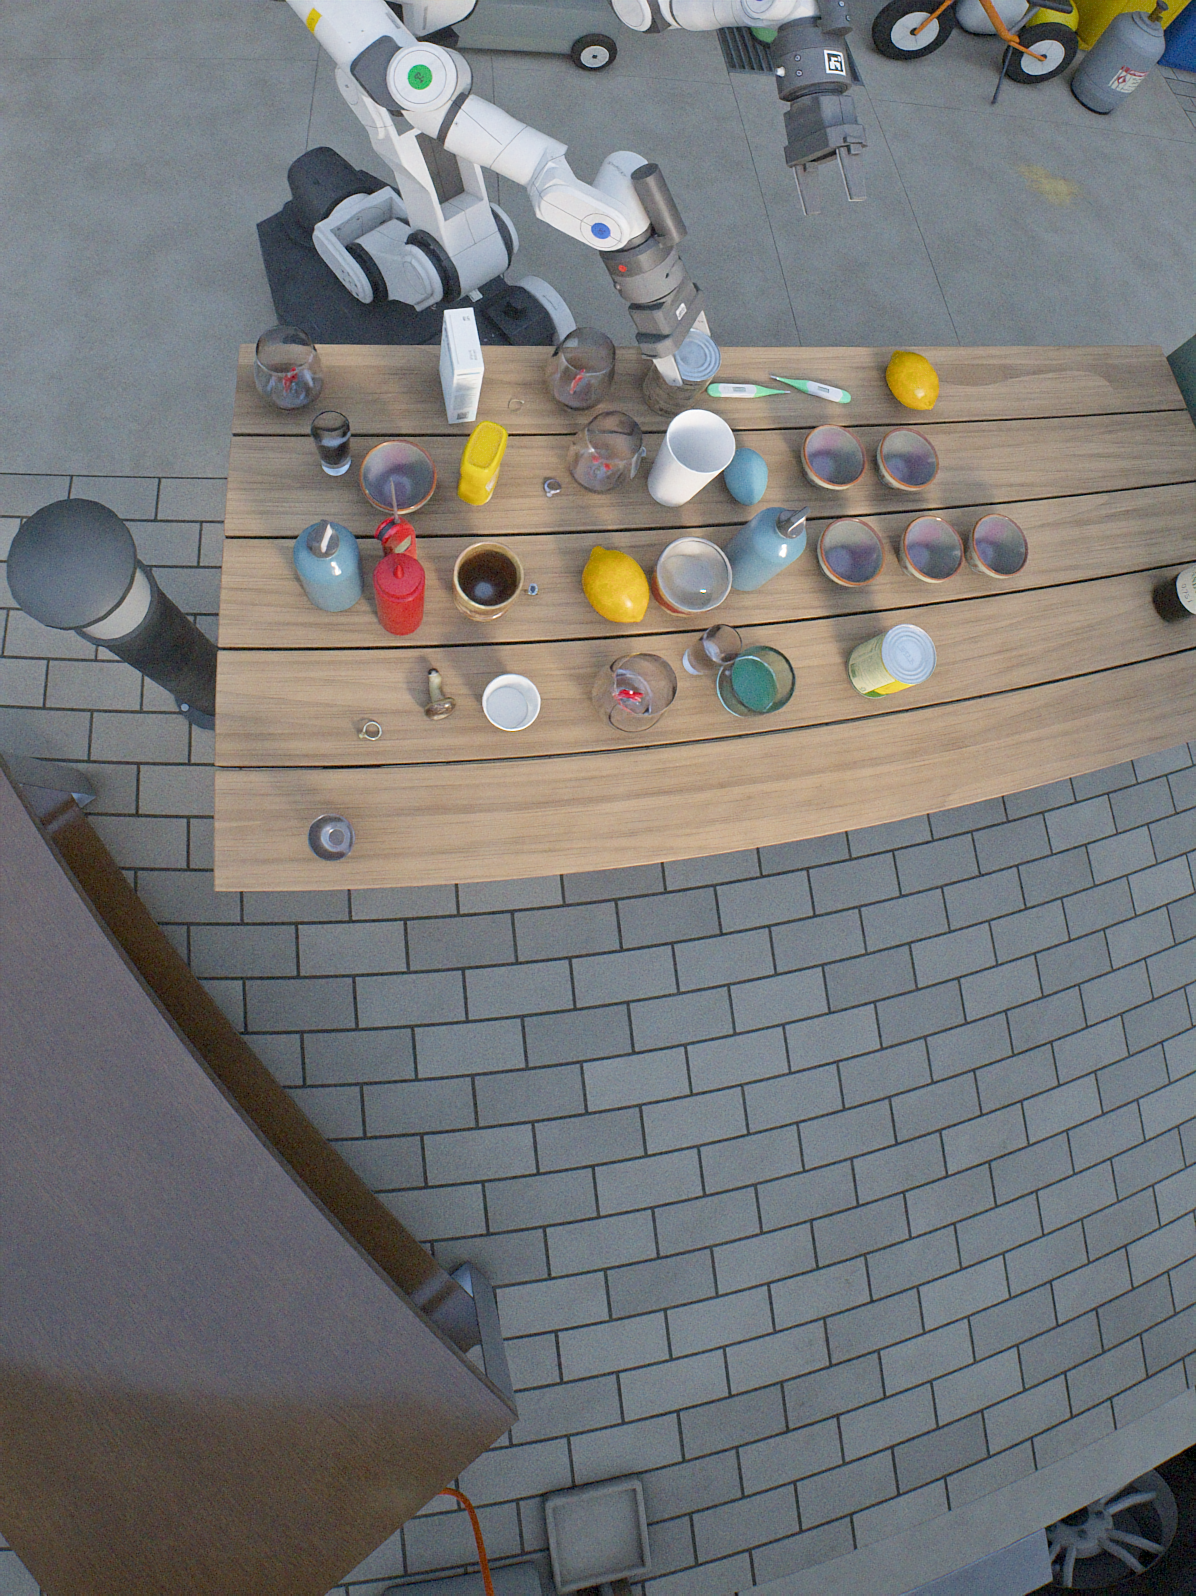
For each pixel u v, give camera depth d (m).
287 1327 0.768
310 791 0.910
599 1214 1.207
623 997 1.437
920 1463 0.989
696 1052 1.399
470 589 1.059
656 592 1.099
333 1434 0.700
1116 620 1.218
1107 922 1.638
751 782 1.010
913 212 2.681
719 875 1.594
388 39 0.969
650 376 1.238
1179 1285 1.198
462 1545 0.844
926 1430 1.025
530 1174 1.231
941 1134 1.357
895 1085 1.404
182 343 1.977
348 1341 0.772
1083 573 1.252
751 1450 0.988
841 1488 0.958
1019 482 1.318
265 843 0.868
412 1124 1.247
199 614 1.670
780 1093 1.374
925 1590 0.856
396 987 1.377
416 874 0.885
